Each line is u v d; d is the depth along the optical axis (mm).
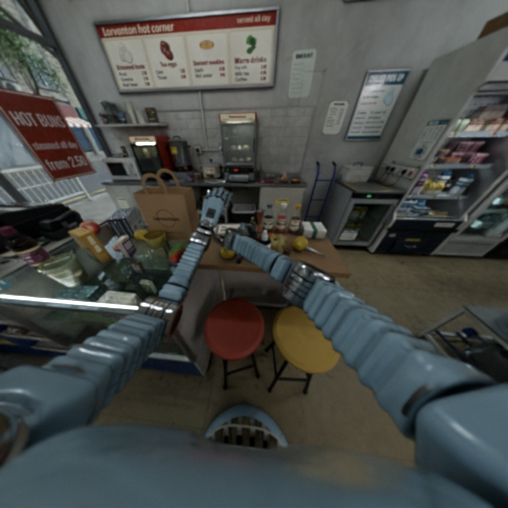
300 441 822
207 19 1430
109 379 177
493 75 1076
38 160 1540
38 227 845
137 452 64
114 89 1812
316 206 2457
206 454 67
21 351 1053
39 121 1533
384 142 1877
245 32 1456
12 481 55
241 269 656
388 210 1762
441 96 1352
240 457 67
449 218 1837
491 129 1411
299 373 1058
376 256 2070
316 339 667
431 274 1792
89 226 821
